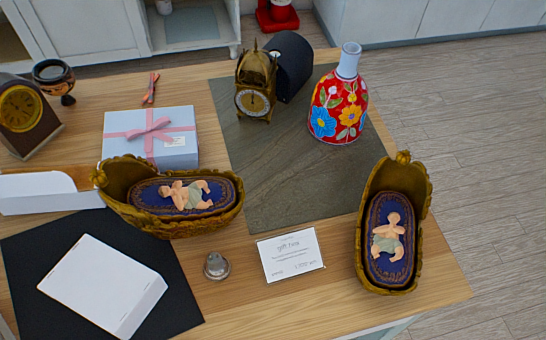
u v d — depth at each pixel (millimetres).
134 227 690
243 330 623
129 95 845
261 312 639
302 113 857
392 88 2095
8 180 550
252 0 2231
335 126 771
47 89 744
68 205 680
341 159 804
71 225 682
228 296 647
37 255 650
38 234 668
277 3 2123
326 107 744
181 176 682
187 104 846
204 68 905
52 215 691
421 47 2291
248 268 674
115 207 565
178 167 752
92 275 584
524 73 2260
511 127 2031
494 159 1911
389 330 903
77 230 678
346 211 744
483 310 1524
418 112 2023
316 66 936
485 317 1511
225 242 694
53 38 1689
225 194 664
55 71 756
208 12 2080
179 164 744
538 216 1767
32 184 562
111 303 566
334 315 647
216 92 867
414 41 2277
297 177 773
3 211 667
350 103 731
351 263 695
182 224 625
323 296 661
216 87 875
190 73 893
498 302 1546
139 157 619
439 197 1770
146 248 673
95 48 1785
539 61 2329
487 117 2051
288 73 794
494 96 2137
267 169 776
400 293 595
